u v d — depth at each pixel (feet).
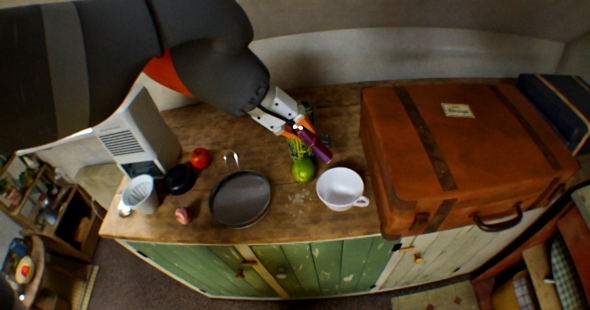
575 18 1.463
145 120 1.862
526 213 1.844
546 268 1.874
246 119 2.676
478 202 1.212
